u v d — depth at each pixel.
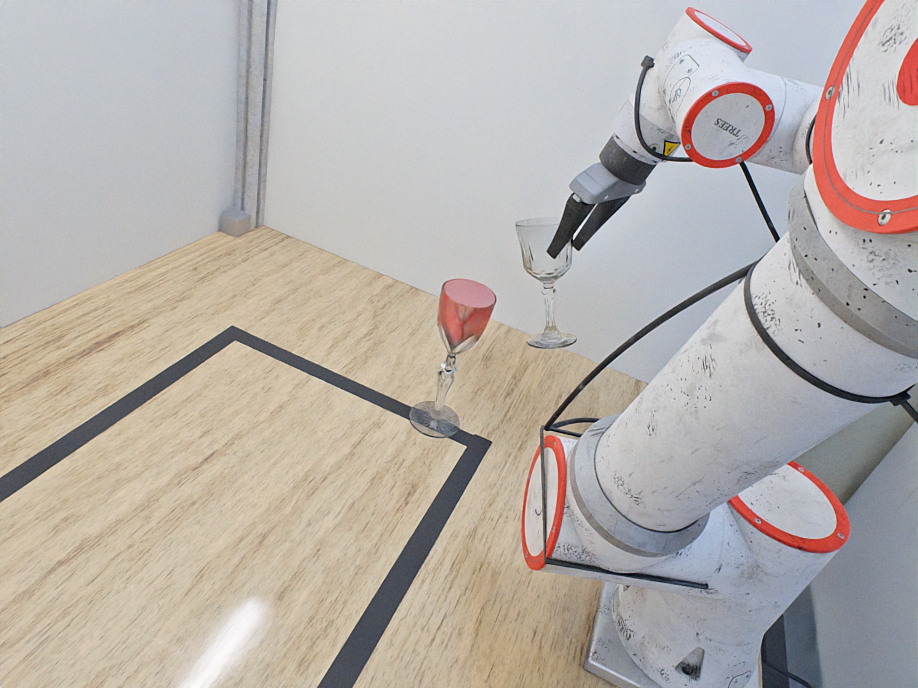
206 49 0.944
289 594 0.599
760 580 0.513
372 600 0.614
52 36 0.718
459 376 0.951
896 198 0.209
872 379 0.276
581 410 0.953
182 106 0.944
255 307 0.974
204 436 0.736
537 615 0.644
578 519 0.481
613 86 0.870
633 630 0.608
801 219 0.262
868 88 0.234
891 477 0.979
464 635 0.607
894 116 0.218
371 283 1.118
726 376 0.327
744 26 0.784
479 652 0.596
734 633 0.554
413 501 0.729
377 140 1.036
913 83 0.211
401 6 0.924
